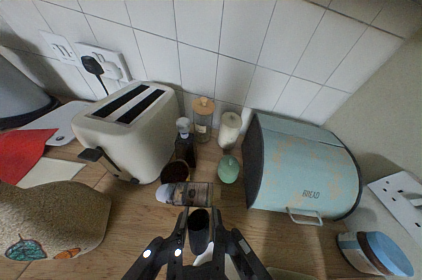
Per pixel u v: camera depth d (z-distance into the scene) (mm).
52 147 339
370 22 287
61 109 417
